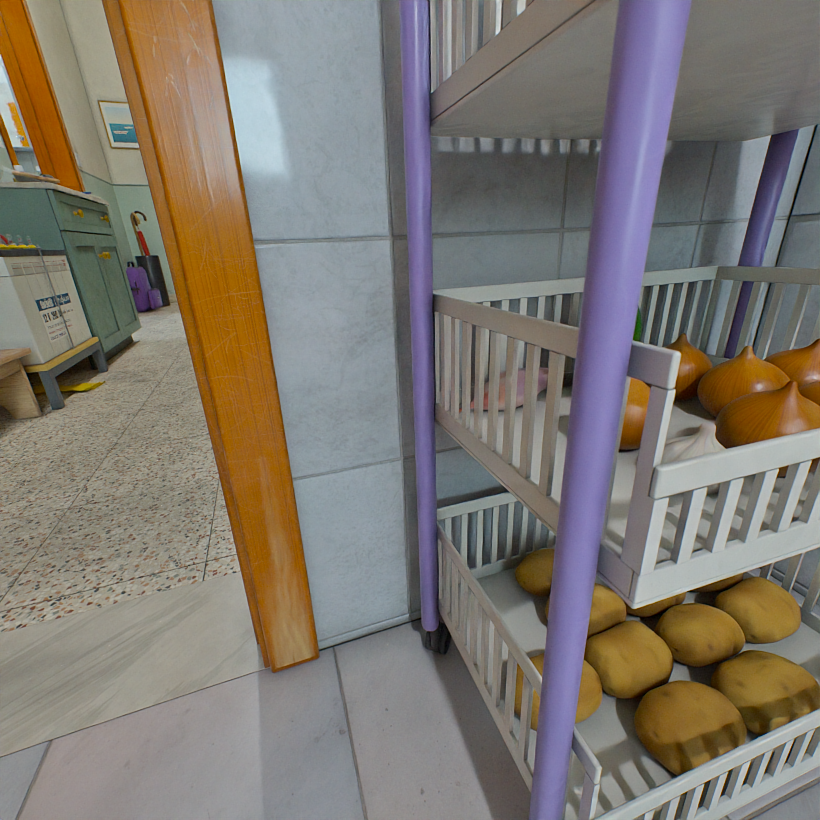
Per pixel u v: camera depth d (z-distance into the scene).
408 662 0.556
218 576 0.716
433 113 0.337
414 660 0.558
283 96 0.359
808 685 0.389
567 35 0.201
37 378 1.932
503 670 0.457
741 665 0.411
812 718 0.335
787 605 0.471
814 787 0.425
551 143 0.444
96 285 2.071
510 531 0.569
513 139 0.430
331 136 0.379
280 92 0.357
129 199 4.172
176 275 0.377
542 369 0.454
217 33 0.325
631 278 0.168
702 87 0.288
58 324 1.643
